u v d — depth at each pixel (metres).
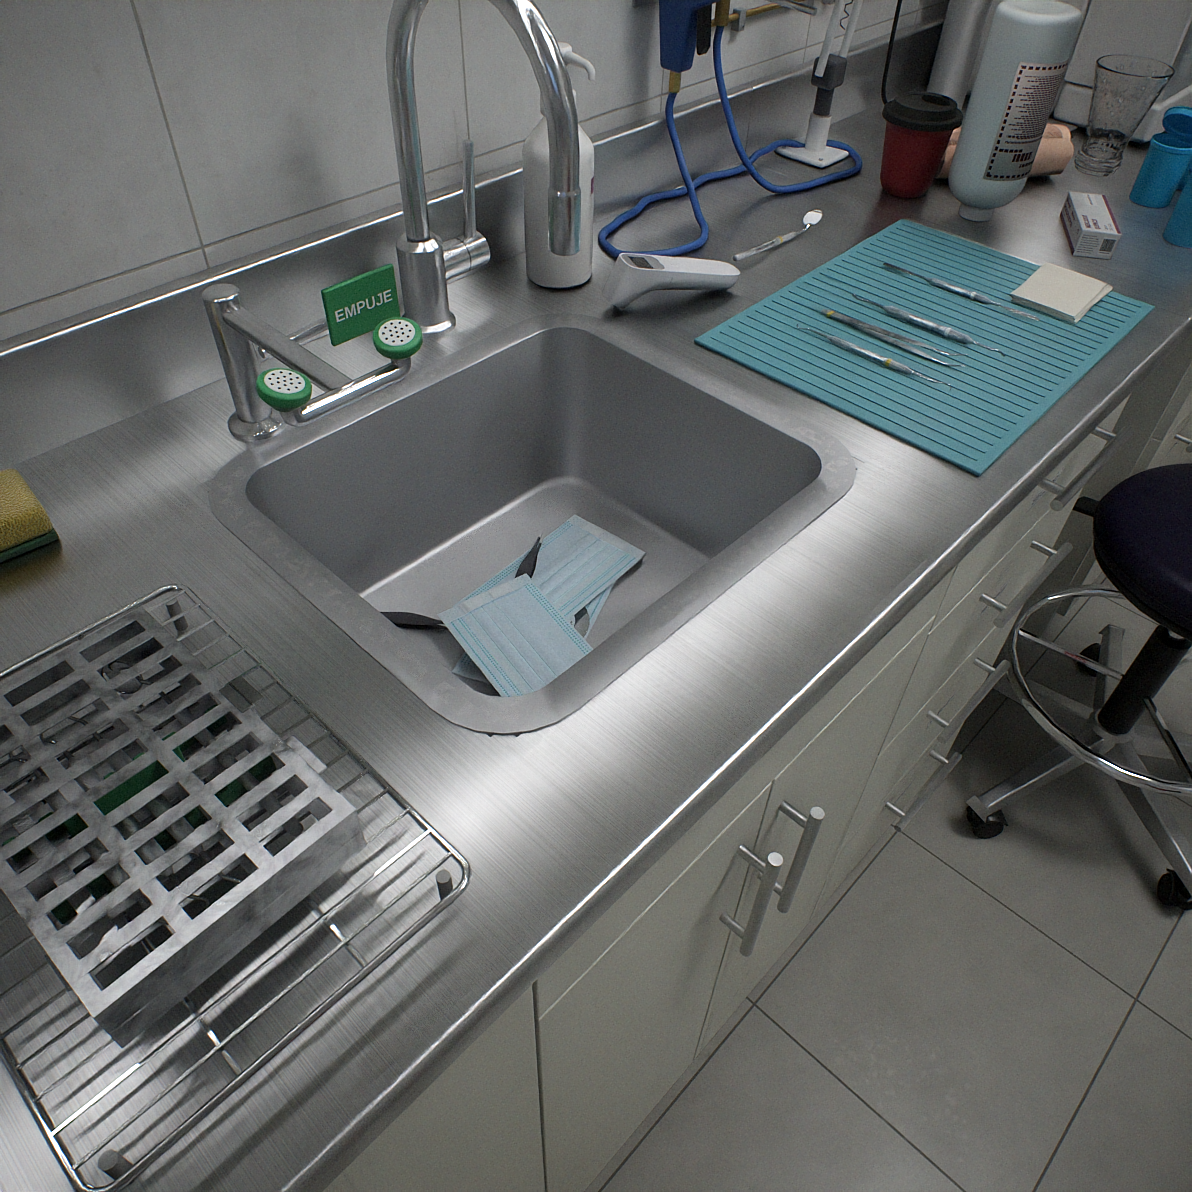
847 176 1.194
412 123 0.767
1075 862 1.511
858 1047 1.298
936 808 1.576
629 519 0.973
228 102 0.744
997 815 1.506
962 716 1.133
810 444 0.778
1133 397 1.473
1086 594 1.601
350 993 0.451
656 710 0.578
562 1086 0.739
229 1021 0.440
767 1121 1.229
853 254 1.030
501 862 0.502
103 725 0.481
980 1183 1.185
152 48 0.685
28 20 0.623
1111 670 1.484
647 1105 1.107
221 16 0.708
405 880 0.493
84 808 0.447
